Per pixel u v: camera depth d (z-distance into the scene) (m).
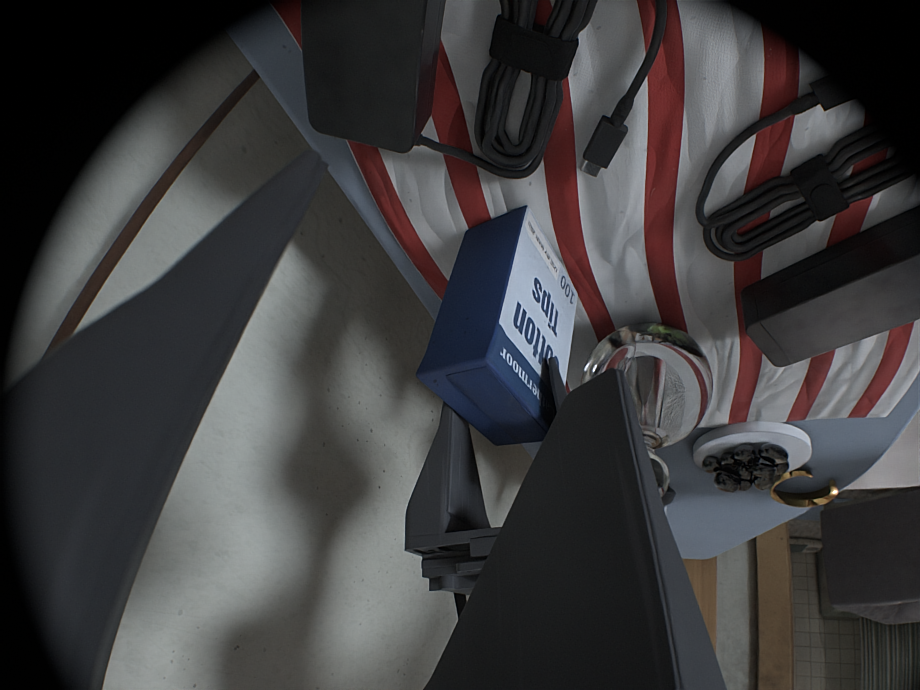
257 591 0.281
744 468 0.363
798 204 0.180
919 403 0.280
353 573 0.368
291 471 0.311
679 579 0.063
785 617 1.149
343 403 0.360
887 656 2.222
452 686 0.085
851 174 0.160
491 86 0.163
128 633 0.203
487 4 0.135
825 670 2.856
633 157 0.180
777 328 0.214
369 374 0.390
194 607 0.240
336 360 0.353
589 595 0.068
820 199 0.165
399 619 0.426
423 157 0.197
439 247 0.245
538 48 0.138
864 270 0.174
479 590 0.087
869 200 0.167
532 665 0.072
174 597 0.229
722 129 0.160
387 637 0.408
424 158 0.197
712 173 0.175
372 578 0.391
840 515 1.745
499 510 0.657
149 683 0.210
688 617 0.061
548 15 0.135
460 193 0.212
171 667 0.223
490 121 0.170
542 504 0.081
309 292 0.326
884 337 0.235
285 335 0.306
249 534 0.278
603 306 0.265
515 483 0.719
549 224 0.220
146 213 0.172
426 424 0.475
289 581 0.306
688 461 0.431
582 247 0.229
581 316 0.276
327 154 0.202
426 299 0.289
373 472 0.394
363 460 0.382
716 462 0.380
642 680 0.057
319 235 0.333
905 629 2.245
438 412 0.498
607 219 0.211
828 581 1.693
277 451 0.300
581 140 0.178
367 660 0.381
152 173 0.211
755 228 0.194
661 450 0.421
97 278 0.155
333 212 0.346
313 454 0.330
